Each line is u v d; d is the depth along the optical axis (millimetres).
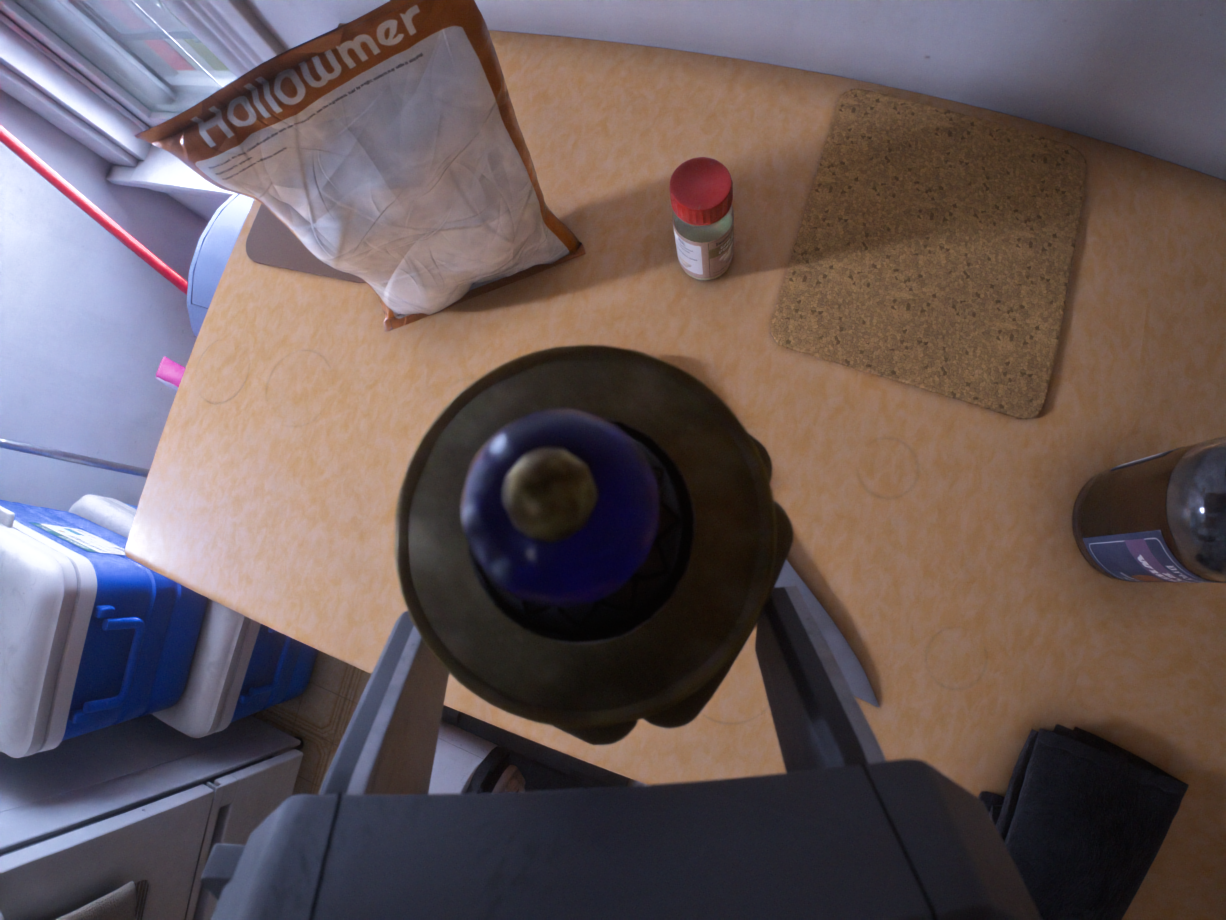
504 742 1213
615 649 104
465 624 107
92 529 1152
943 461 474
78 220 1237
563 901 71
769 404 505
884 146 518
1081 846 371
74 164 1185
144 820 937
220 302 621
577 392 114
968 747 439
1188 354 449
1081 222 481
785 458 497
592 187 564
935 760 441
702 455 110
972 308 484
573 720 102
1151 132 454
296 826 81
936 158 508
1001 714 438
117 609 937
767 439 501
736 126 549
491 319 560
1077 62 424
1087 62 420
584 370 114
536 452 75
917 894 68
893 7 446
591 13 557
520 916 70
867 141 521
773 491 494
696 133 554
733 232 483
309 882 74
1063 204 482
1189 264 458
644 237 547
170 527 590
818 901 69
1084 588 440
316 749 1480
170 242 1489
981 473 468
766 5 488
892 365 489
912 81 514
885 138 518
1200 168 463
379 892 73
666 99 565
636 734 484
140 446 1576
